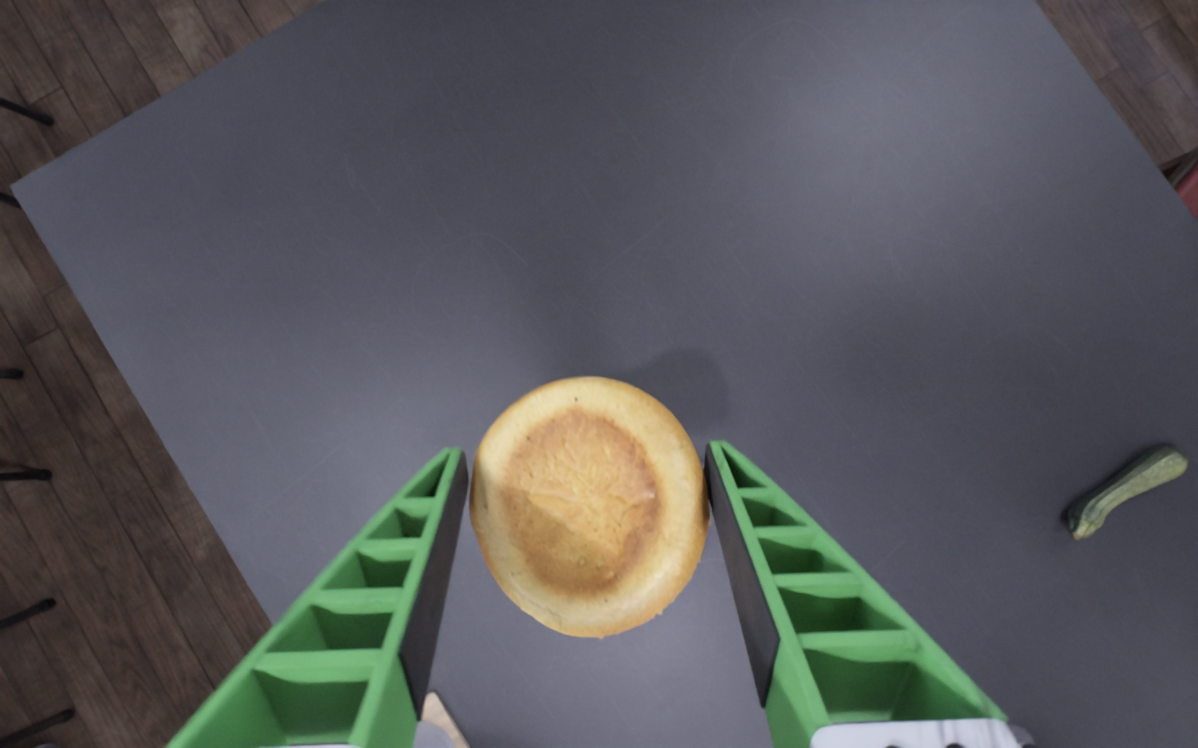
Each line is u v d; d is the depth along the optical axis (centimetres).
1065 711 72.4
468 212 76.1
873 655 11.8
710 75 78.1
